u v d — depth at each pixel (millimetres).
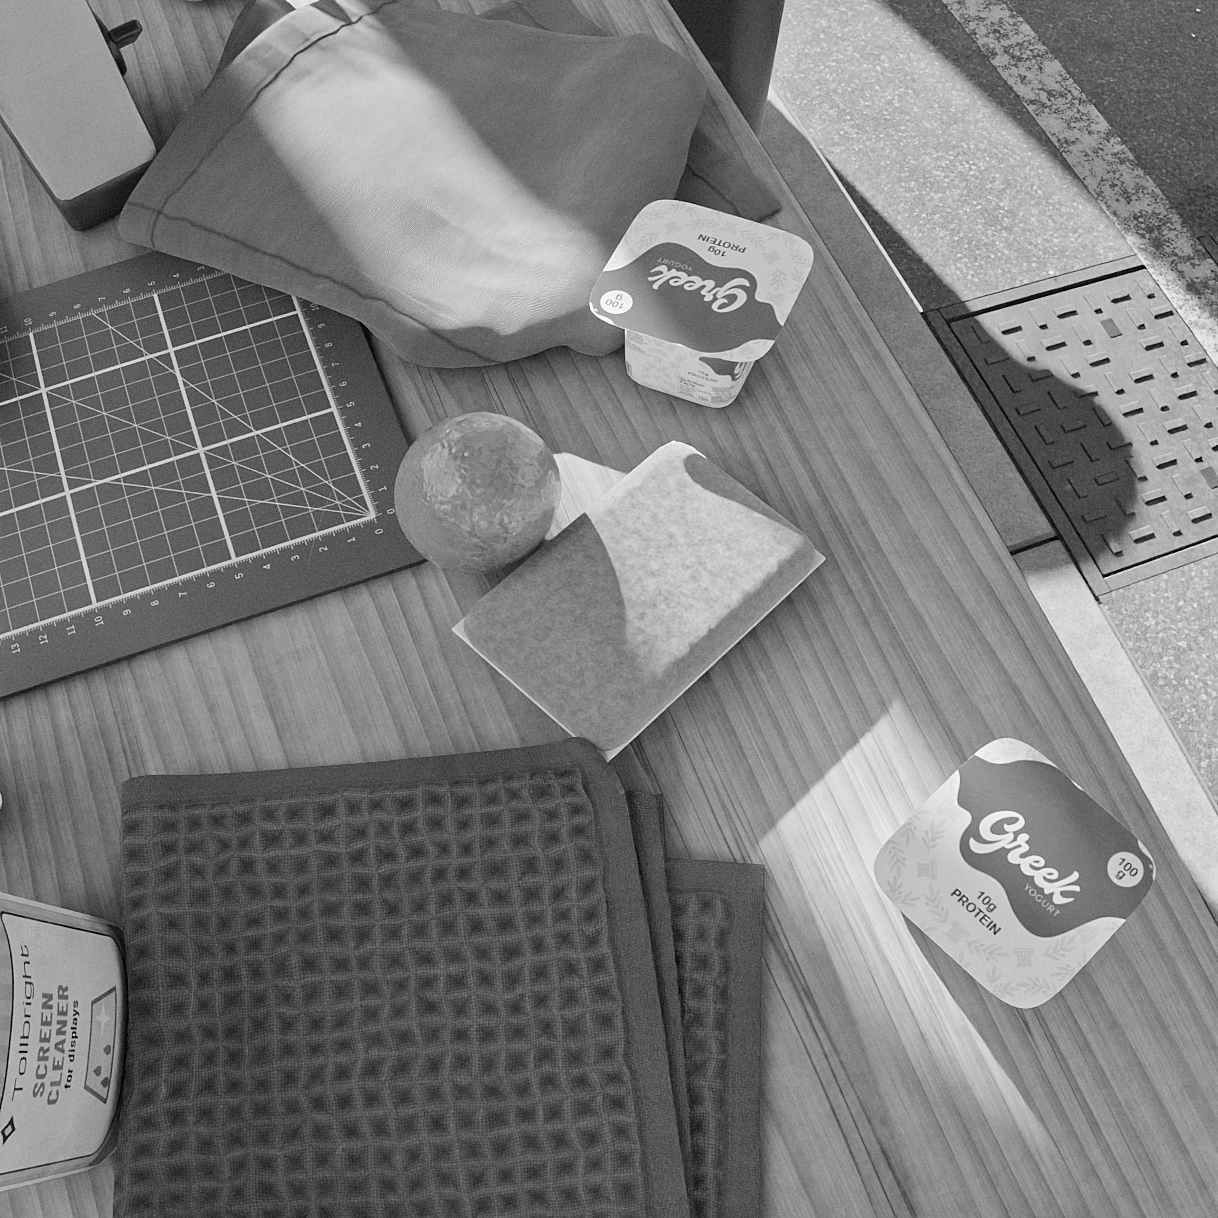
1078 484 1376
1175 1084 341
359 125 443
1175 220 1527
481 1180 319
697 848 367
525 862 353
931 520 410
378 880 351
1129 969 354
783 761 377
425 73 471
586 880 351
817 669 389
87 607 391
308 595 393
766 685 387
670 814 371
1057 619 1311
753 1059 340
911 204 1528
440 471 354
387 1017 336
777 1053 344
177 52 492
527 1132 324
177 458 412
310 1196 316
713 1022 342
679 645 364
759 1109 335
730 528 379
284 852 353
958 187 1541
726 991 346
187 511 404
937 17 1666
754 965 350
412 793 365
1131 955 355
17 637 387
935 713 384
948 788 321
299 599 393
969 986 352
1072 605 1318
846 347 436
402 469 366
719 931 353
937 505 412
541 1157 322
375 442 415
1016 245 1506
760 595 372
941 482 415
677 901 355
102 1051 304
